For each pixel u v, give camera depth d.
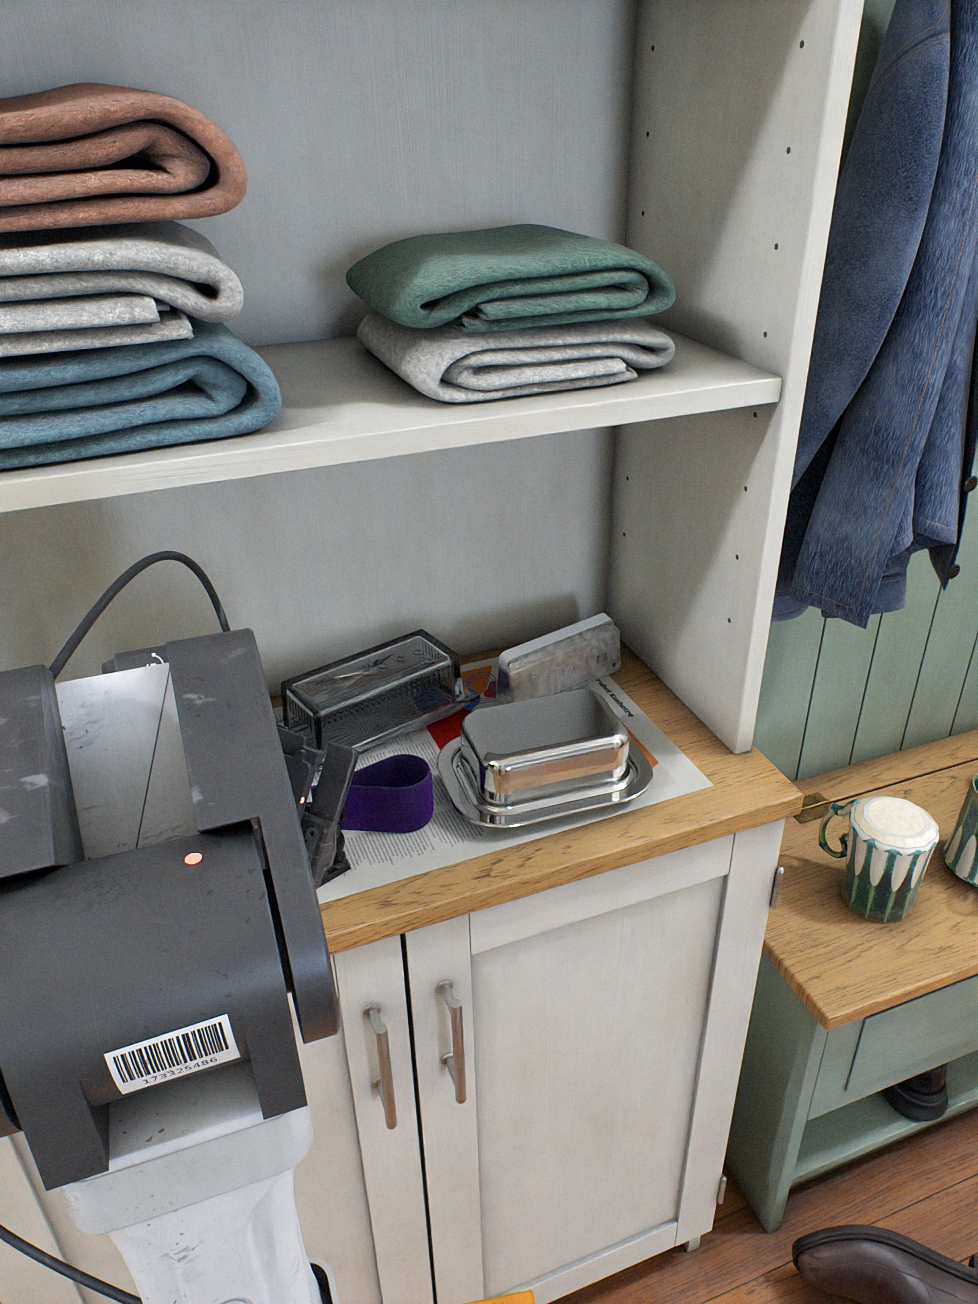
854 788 1.401
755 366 0.779
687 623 0.966
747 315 0.777
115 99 0.542
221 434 0.636
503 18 0.802
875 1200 1.365
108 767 0.303
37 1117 0.235
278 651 1.005
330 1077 0.850
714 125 0.769
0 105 0.661
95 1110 0.247
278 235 0.817
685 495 0.921
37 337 0.571
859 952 1.145
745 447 0.816
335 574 0.987
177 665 0.288
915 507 1.004
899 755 1.465
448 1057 0.883
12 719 0.270
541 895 0.829
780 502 0.803
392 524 0.984
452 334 0.698
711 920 0.948
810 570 1.049
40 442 0.589
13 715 0.271
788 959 1.137
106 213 0.556
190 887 0.248
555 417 0.694
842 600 1.037
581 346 0.722
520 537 1.048
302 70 0.767
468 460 0.981
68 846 0.271
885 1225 1.336
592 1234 1.160
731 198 0.767
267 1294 0.298
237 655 0.293
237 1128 0.263
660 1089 1.062
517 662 0.980
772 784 0.894
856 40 0.639
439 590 1.042
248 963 0.243
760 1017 1.225
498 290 0.677
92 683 0.307
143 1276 0.277
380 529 0.982
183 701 0.280
